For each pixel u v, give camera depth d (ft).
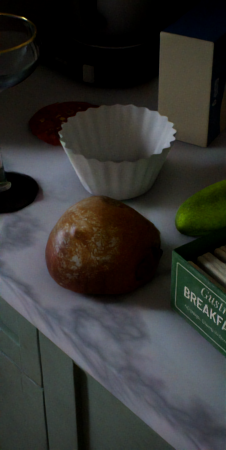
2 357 2.927
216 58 2.741
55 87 3.339
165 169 2.815
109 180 2.584
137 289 2.302
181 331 2.161
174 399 1.970
